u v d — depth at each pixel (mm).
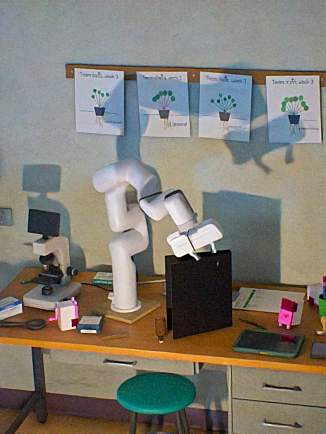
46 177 5304
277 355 4526
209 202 5143
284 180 5021
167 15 4907
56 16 5033
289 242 5111
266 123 4956
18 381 5715
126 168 4606
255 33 4838
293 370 4475
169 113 5036
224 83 4929
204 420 5517
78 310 4974
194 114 5024
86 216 5319
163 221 5230
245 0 4802
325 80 4817
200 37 4903
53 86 5146
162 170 5149
